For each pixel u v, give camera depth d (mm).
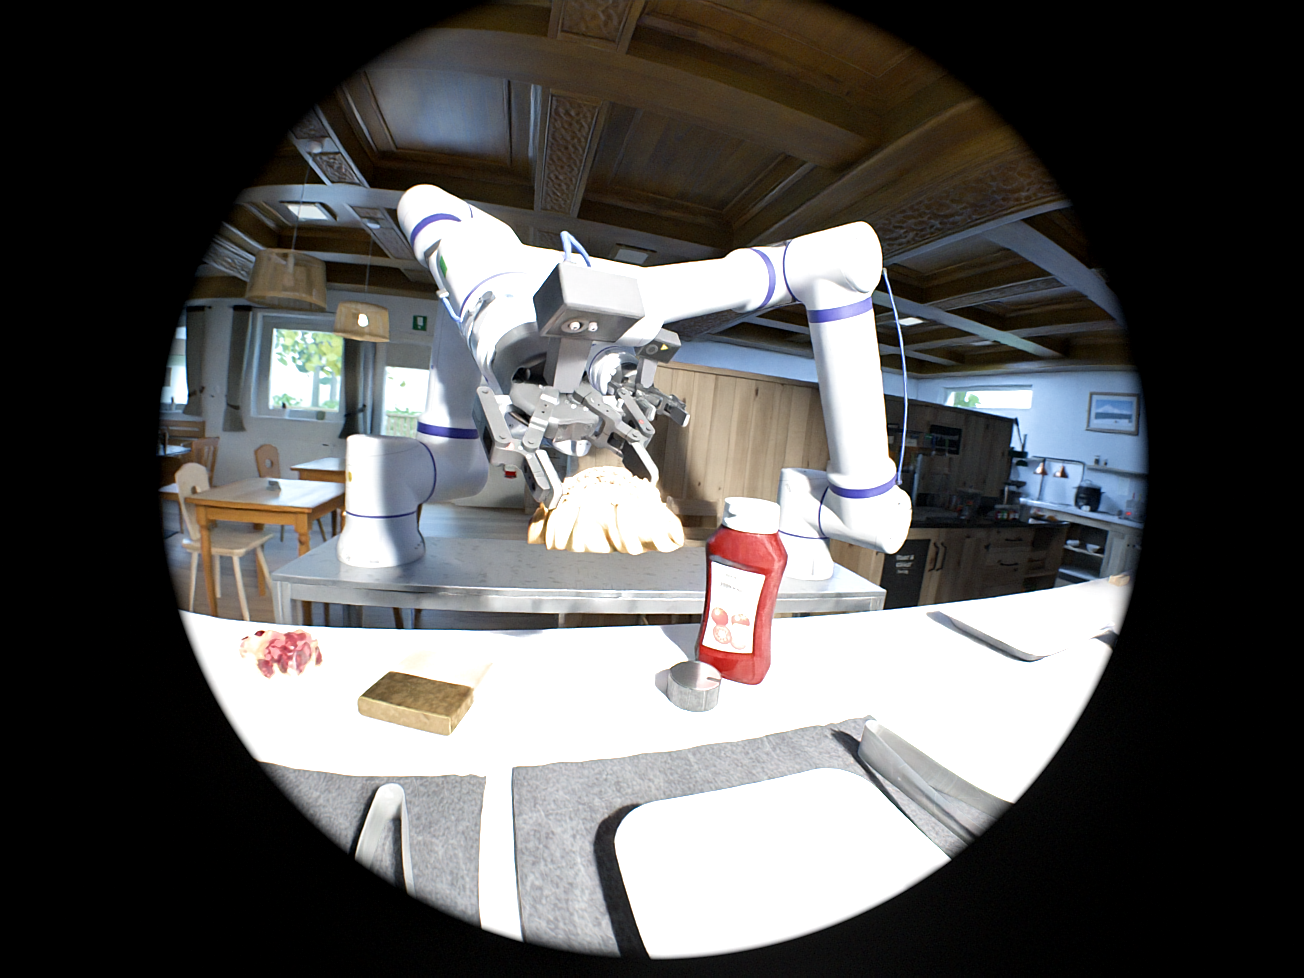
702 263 772
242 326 4370
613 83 1599
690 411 2488
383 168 2543
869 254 769
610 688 404
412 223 845
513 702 366
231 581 2468
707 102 1670
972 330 4399
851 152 1871
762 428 2631
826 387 910
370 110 1971
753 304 867
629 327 318
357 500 899
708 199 2876
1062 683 427
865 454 929
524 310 357
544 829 236
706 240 3216
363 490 897
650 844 219
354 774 255
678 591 966
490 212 2906
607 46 1391
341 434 4920
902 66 1439
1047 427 5157
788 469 1176
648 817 231
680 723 362
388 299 4944
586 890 198
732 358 6278
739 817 243
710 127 1839
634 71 1521
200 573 2447
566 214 2873
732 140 2191
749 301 863
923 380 7233
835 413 920
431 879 186
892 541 983
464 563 1001
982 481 3256
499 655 438
